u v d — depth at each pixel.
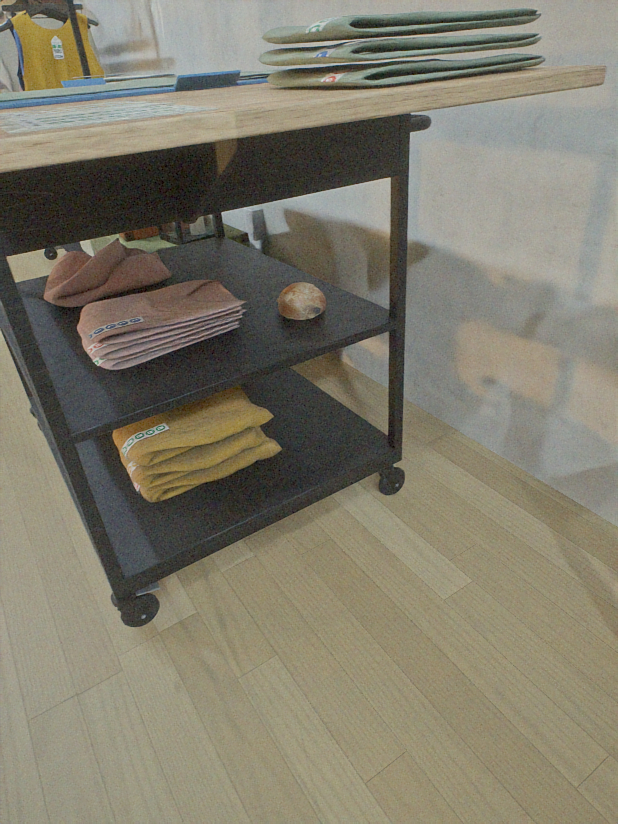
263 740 0.905
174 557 1.069
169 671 1.020
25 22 2.492
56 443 0.843
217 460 1.184
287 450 1.325
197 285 1.207
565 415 1.260
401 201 1.008
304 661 1.019
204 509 1.169
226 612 1.121
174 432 1.164
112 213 0.749
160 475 1.178
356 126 0.894
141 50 2.566
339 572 1.188
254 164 0.828
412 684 0.968
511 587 1.126
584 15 0.942
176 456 1.176
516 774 0.839
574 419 1.243
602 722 0.894
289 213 1.963
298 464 1.277
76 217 0.727
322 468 1.259
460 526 1.278
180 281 1.419
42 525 1.375
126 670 1.027
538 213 1.143
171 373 0.996
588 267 1.092
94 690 0.998
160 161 0.755
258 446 1.278
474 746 0.876
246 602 1.138
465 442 1.546
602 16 0.920
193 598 1.156
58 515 1.403
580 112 1.003
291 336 1.094
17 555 1.294
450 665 0.993
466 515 1.306
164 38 2.322
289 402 1.509
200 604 1.142
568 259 1.122
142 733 0.928
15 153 0.386
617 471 1.196
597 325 1.118
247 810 0.822
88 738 0.927
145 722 0.943
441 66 0.597
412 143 1.366
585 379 1.184
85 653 1.063
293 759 0.878
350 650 1.031
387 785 0.838
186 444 1.143
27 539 1.337
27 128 0.410
